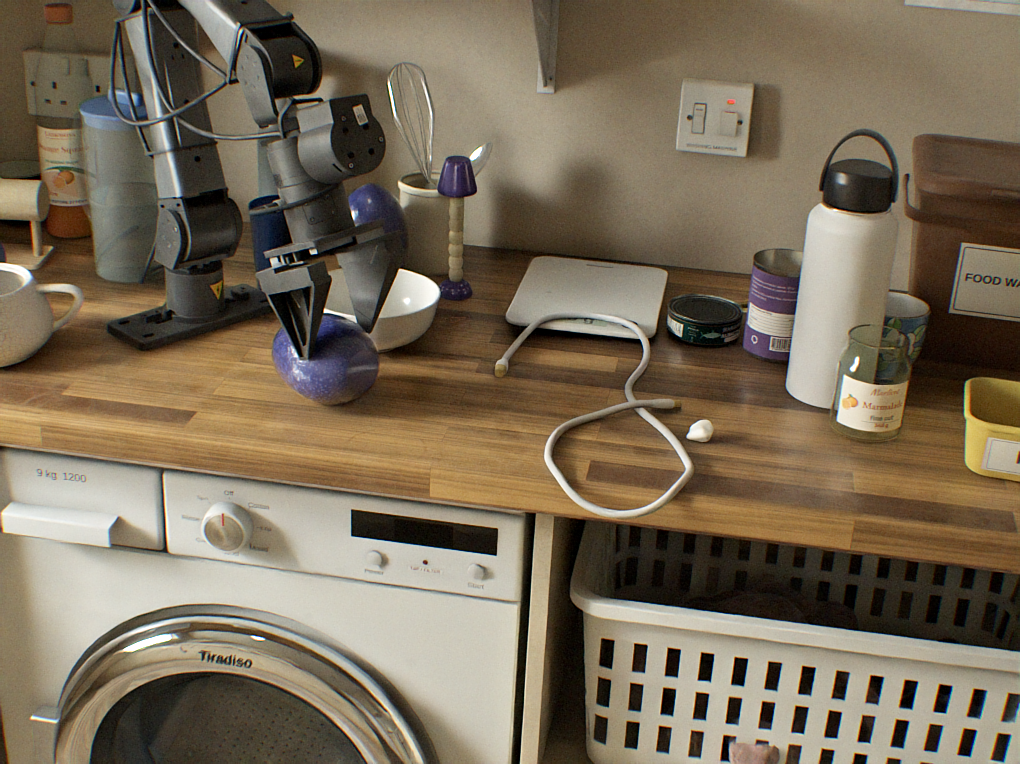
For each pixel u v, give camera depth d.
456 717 1.578
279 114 1.371
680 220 1.872
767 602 1.699
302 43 1.399
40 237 1.803
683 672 1.514
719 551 2.022
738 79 1.787
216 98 1.914
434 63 1.845
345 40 1.853
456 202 1.720
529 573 1.561
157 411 1.459
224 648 1.539
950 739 1.495
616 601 1.482
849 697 1.492
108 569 1.579
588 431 1.463
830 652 1.469
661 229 1.882
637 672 1.525
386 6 1.826
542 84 1.828
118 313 1.677
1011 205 1.547
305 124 1.360
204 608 1.588
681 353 1.647
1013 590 1.771
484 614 1.517
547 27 1.773
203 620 1.556
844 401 1.454
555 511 1.383
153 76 1.482
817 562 1.817
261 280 1.403
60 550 1.580
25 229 1.915
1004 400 1.477
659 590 1.867
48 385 1.501
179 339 1.614
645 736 1.564
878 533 1.333
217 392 1.504
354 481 1.408
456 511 1.470
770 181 1.831
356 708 1.541
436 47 1.836
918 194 1.627
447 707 1.574
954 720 1.483
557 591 1.555
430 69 1.849
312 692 1.538
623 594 1.868
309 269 1.366
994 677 1.449
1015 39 1.710
